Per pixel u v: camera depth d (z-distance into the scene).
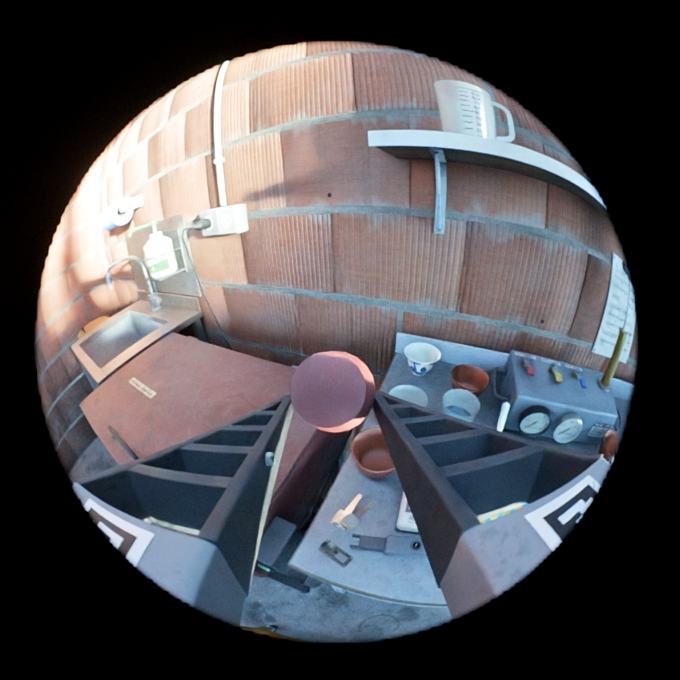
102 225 0.859
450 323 0.660
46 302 0.851
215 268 0.912
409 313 0.696
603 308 0.424
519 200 0.432
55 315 0.979
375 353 0.812
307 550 0.312
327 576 0.274
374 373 0.858
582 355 0.513
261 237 0.763
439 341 0.662
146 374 0.648
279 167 0.619
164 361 0.702
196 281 0.985
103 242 1.273
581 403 0.364
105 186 0.986
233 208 0.683
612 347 0.438
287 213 0.686
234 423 0.073
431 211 0.538
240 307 0.962
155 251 0.830
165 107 0.577
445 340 0.691
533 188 0.399
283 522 0.377
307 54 0.374
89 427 1.324
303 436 0.478
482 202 0.476
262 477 0.052
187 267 0.967
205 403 0.554
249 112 0.552
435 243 0.573
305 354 0.940
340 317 0.798
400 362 0.694
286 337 0.938
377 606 0.690
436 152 0.338
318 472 0.548
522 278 0.517
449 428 0.068
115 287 1.448
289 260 0.766
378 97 0.425
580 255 0.409
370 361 0.836
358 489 0.401
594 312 0.446
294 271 0.779
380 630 0.545
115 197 0.984
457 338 0.672
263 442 0.060
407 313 0.699
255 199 0.700
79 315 1.208
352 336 0.815
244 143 0.609
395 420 0.072
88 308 1.277
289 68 0.423
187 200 0.800
